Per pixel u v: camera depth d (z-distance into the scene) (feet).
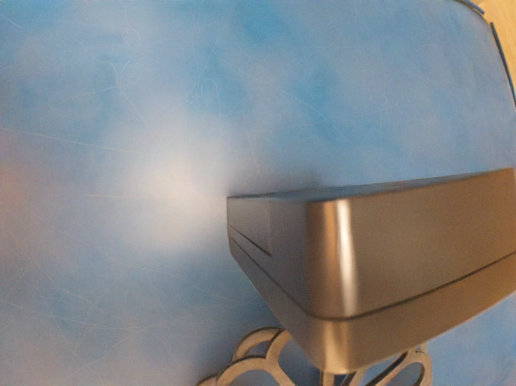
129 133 0.516
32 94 0.502
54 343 0.415
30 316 0.417
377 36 0.671
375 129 0.611
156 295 0.468
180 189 0.511
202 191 0.517
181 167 0.519
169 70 0.552
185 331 0.464
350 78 0.624
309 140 0.573
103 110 0.516
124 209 0.488
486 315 0.578
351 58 0.636
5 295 0.416
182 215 0.503
